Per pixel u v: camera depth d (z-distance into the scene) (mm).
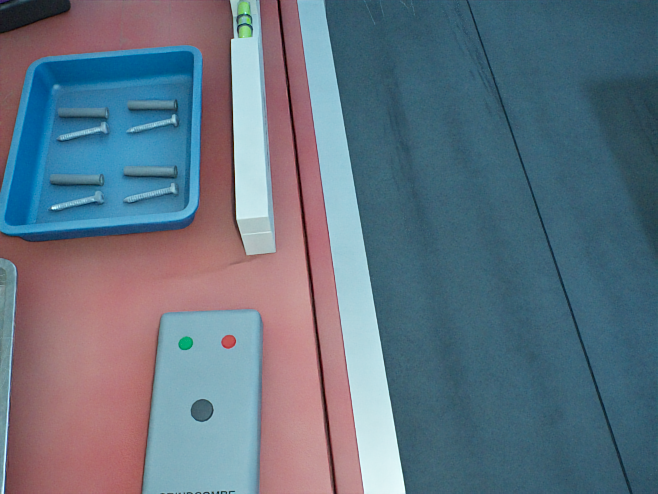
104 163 527
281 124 546
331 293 483
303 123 567
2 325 457
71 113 545
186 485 379
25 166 510
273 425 419
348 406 440
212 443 391
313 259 498
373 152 1665
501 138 1676
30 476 407
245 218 441
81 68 558
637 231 1525
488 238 1527
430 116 1720
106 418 425
